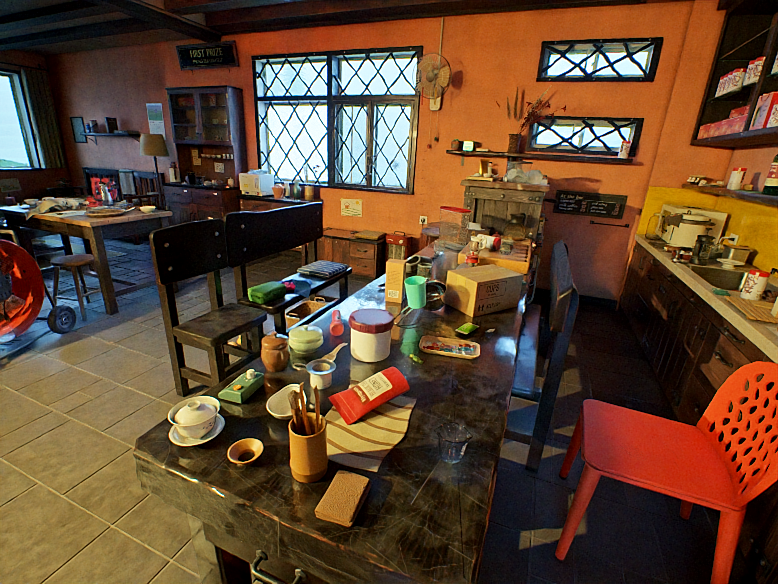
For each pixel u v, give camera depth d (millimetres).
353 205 4421
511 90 3463
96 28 4054
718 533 1081
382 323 1042
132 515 1382
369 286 1711
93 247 2825
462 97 3636
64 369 2254
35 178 5760
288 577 707
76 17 3640
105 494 1458
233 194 4653
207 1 3466
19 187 5592
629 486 1624
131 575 1183
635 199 3362
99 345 2548
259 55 4262
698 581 1244
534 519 1455
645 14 2944
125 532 1321
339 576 590
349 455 741
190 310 3178
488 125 3627
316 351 1126
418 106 3793
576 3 3061
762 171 2495
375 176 4326
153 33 4363
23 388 2055
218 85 4605
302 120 4475
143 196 5130
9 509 1366
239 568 928
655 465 1167
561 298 1322
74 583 1147
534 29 3252
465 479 698
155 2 3566
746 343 1471
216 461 709
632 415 1405
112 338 2650
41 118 5589
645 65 3126
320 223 3003
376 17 3664
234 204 4697
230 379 966
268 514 613
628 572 1268
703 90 2918
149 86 5007
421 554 560
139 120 5256
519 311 1510
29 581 1141
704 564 1301
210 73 4595
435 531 596
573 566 1284
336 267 2847
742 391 1225
